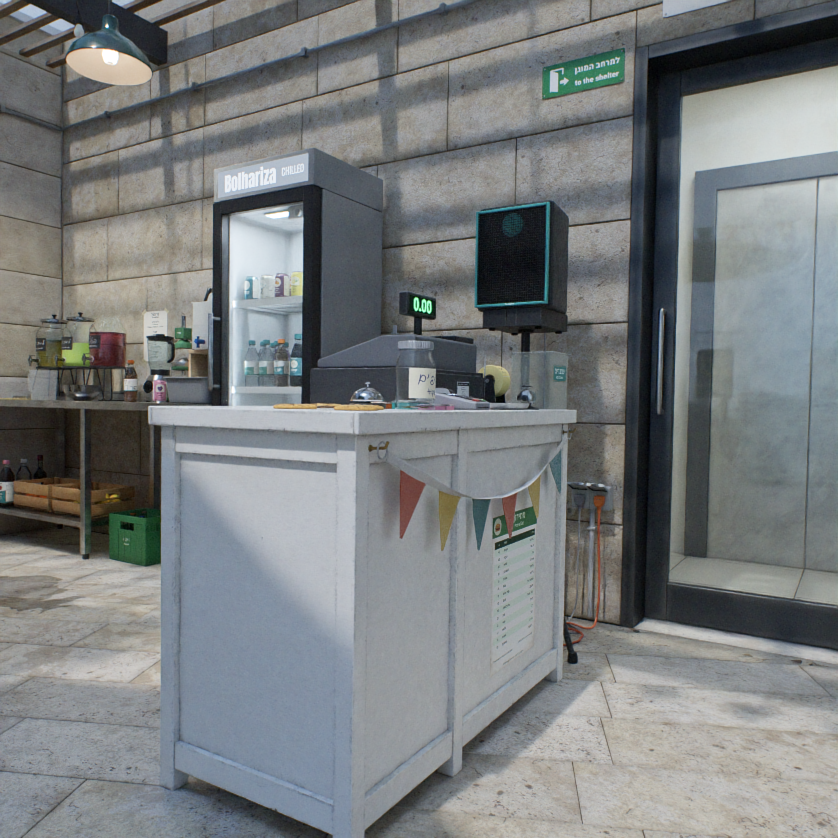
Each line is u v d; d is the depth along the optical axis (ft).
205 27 13.126
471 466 5.730
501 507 6.238
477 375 6.828
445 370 6.300
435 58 10.608
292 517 4.655
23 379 14.963
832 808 5.169
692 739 6.202
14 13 14.466
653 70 9.224
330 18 11.611
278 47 12.213
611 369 9.331
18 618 9.255
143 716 6.480
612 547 9.376
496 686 6.268
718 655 8.293
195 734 5.189
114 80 10.264
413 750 5.106
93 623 9.099
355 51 11.364
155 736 6.103
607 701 6.977
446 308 10.604
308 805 4.585
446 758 5.433
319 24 11.732
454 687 5.488
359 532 4.367
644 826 4.913
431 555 5.234
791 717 6.672
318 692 4.572
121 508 13.420
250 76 12.568
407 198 10.914
